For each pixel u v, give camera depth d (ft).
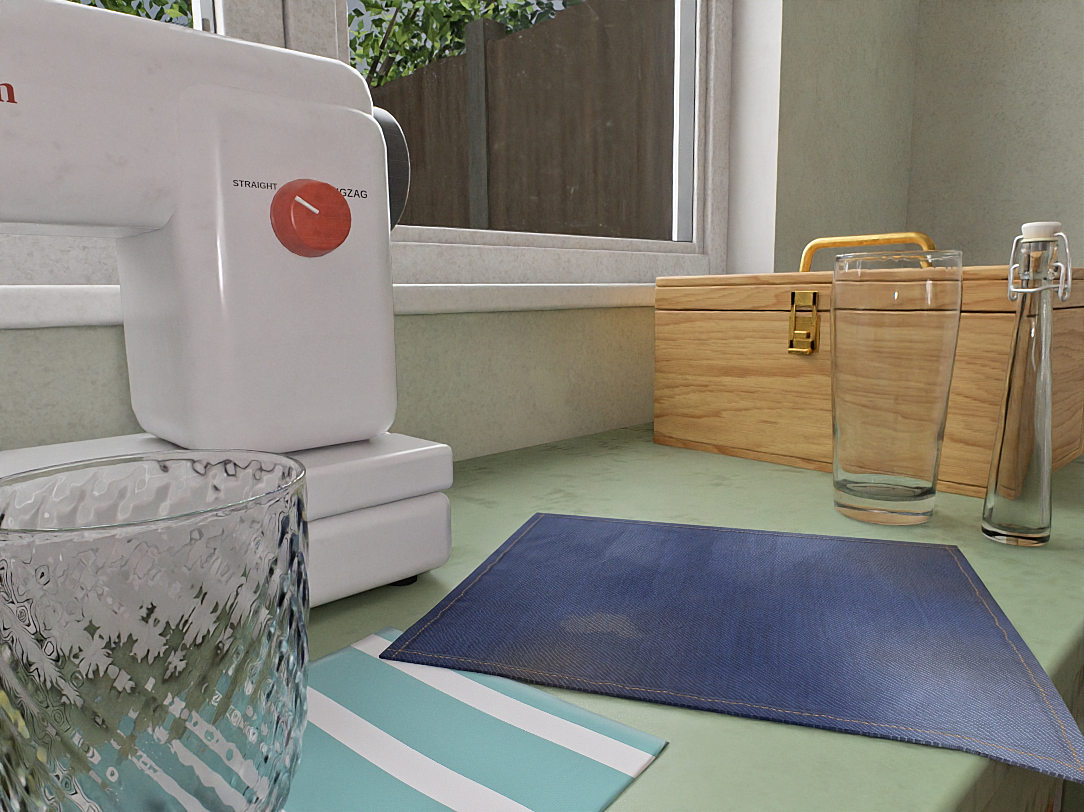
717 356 2.288
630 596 1.230
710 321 2.292
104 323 1.529
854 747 0.828
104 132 0.992
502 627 1.123
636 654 1.033
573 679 0.968
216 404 1.109
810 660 1.009
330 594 1.168
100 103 0.986
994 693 0.920
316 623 1.163
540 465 2.212
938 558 1.382
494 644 1.065
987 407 1.761
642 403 2.922
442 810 0.728
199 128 1.050
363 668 1.008
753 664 1.001
